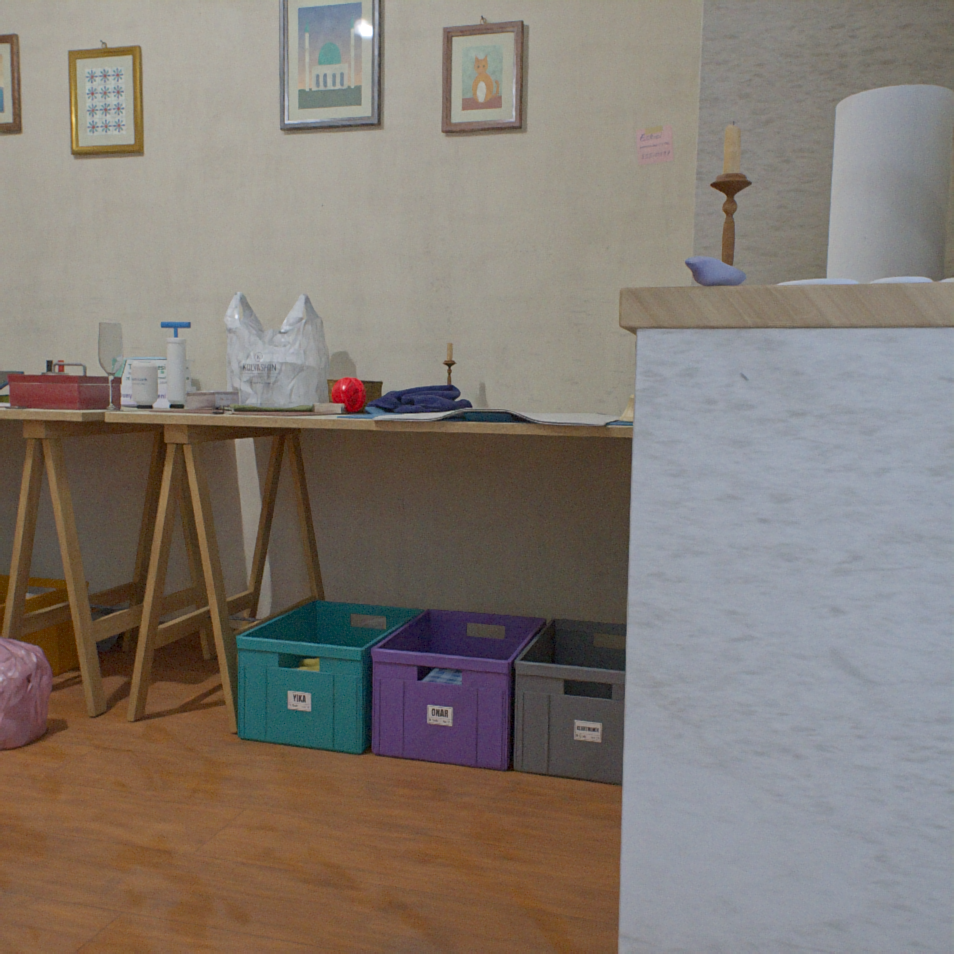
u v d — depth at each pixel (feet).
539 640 7.391
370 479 9.184
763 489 2.184
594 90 8.343
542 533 8.770
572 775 6.664
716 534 2.220
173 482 7.455
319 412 7.759
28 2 9.772
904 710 2.141
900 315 2.069
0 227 10.074
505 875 5.354
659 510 2.251
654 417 2.237
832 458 2.140
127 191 9.644
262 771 6.732
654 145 8.240
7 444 10.264
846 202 3.241
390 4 8.771
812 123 4.145
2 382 9.350
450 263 8.807
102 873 5.325
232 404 7.982
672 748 2.286
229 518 9.624
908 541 2.112
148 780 6.560
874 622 2.143
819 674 2.183
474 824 5.966
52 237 9.917
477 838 5.783
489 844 5.710
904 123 3.115
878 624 2.141
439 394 8.077
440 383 8.922
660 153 8.232
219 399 8.117
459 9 8.605
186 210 9.486
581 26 8.332
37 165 9.897
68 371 9.993
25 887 5.177
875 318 2.082
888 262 3.159
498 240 8.670
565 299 8.548
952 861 2.140
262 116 9.192
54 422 7.725
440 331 8.883
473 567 8.974
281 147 9.165
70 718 7.749
